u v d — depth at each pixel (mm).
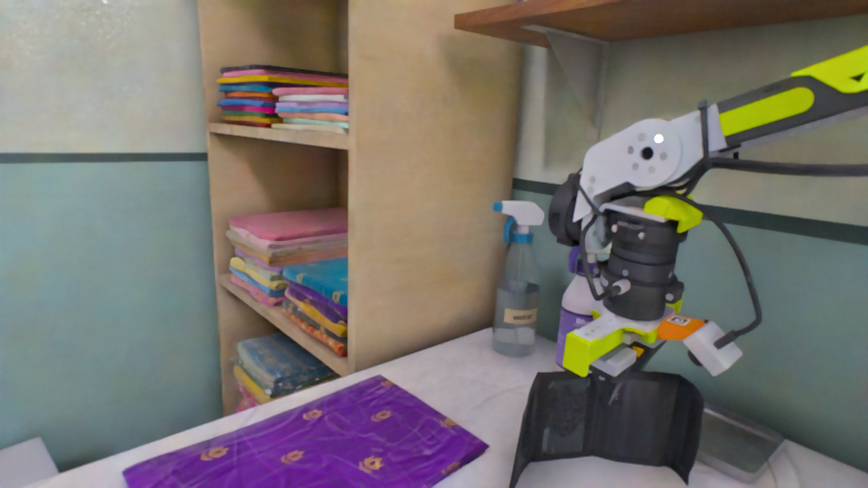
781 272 585
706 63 619
